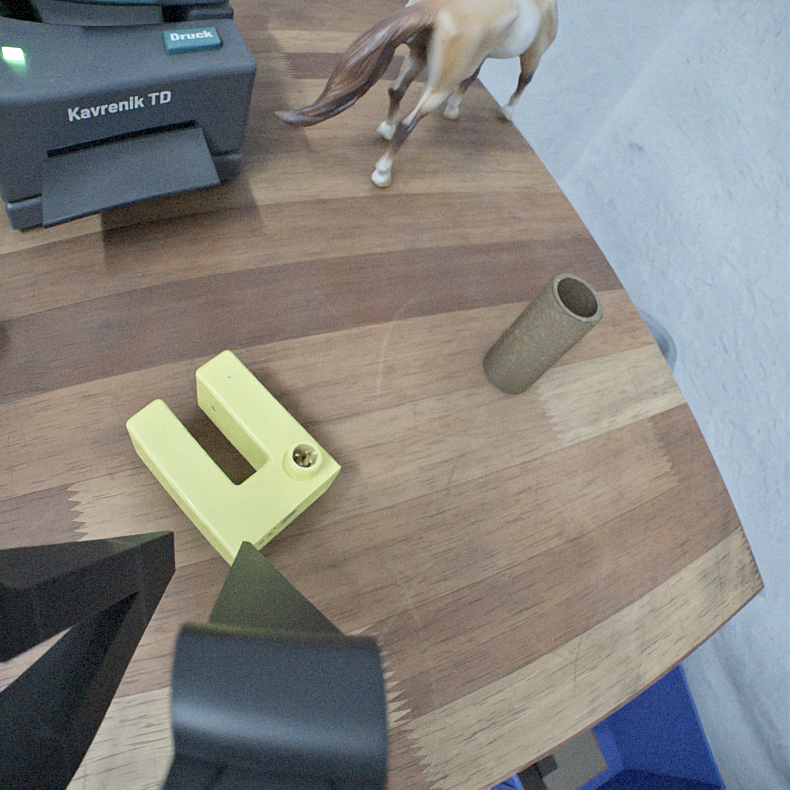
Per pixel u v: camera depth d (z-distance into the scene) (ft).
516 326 0.769
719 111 2.066
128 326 0.701
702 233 2.384
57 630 0.207
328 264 0.857
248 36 1.097
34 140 0.563
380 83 1.143
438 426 0.795
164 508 0.620
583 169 2.978
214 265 0.788
